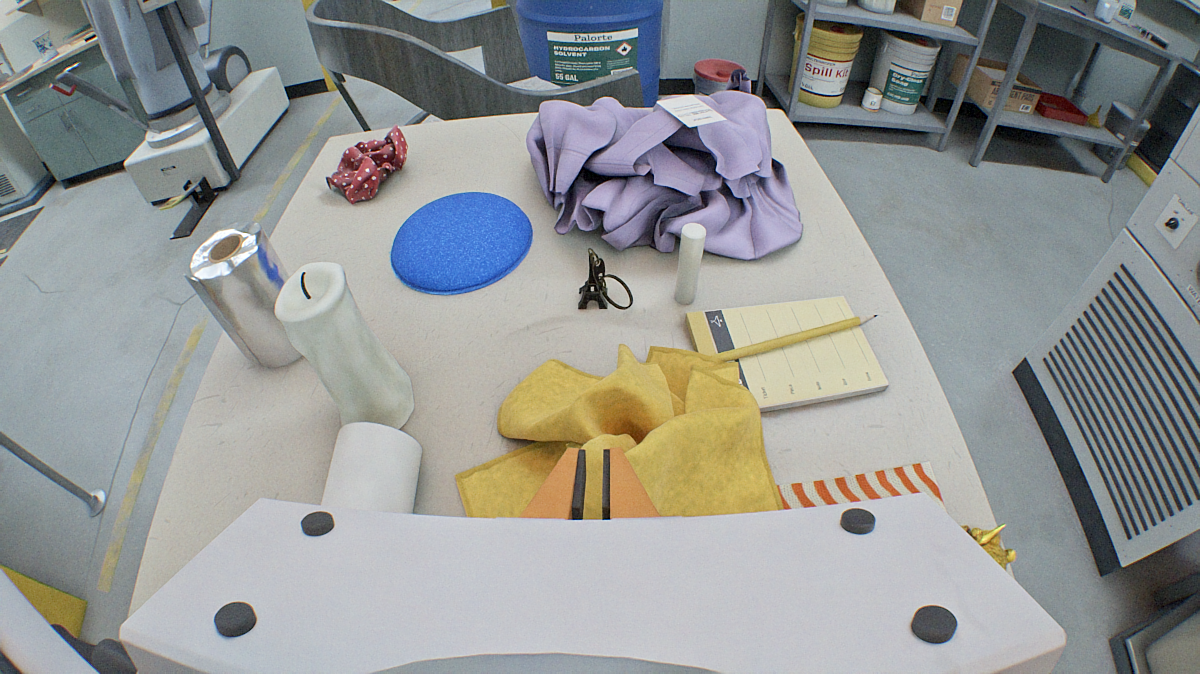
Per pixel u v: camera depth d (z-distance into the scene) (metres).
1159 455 0.747
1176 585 0.728
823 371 0.334
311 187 0.511
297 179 2.085
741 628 0.056
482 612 0.061
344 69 0.772
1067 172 2.163
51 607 0.740
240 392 0.338
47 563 0.908
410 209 0.473
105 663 0.053
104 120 2.084
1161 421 0.748
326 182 0.515
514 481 0.296
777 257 0.420
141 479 1.130
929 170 2.058
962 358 1.374
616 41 1.674
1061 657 0.775
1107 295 0.924
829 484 0.288
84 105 1.975
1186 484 0.658
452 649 0.054
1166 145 2.024
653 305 0.387
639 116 0.483
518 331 0.373
